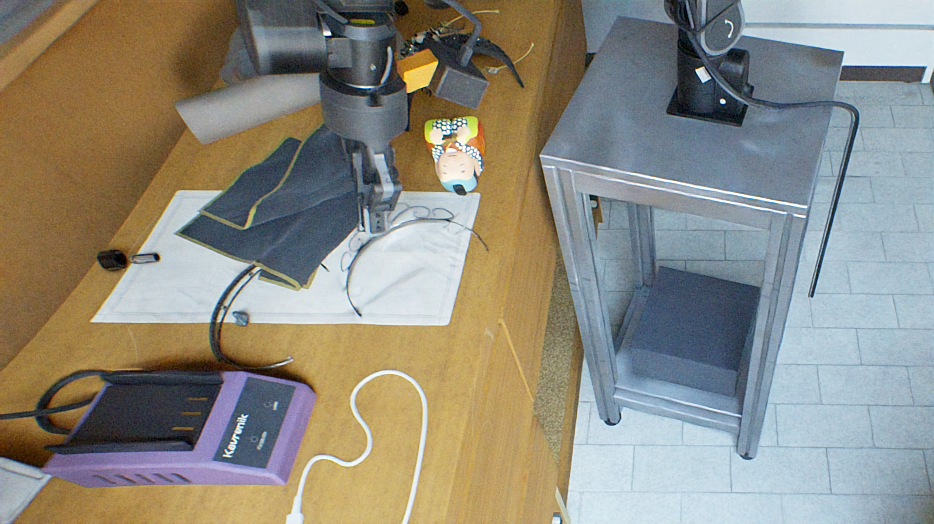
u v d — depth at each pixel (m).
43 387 0.669
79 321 0.711
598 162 0.855
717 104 0.893
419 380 0.672
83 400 0.661
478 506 0.699
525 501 0.900
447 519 0.602
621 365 1.390
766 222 0.854
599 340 1.195
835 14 1.859
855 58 1.969
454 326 0.707
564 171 0.873
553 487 1.085
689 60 0.842
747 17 1.869
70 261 0.766
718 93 0.879
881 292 1.680
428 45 0.678
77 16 0.782
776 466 1.429
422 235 0.774
